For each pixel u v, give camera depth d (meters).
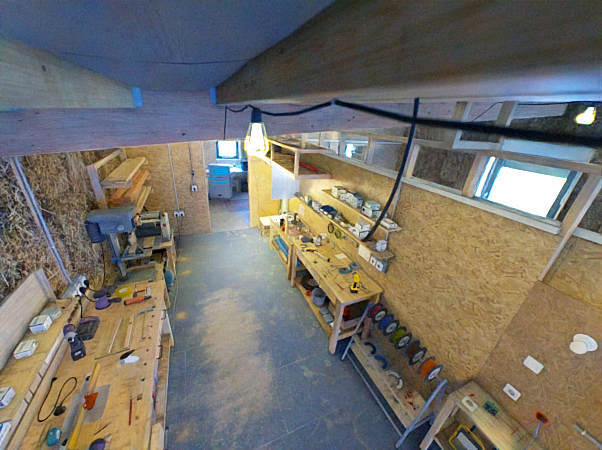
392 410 2.315
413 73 0.227
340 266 3.041
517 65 0.156
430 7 0.204
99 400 1.463
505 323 1.604
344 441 2.063
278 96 0.562
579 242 1.303
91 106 0.820
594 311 1.221
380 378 2.357
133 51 0.509
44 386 1.467
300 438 2.060
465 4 0.179
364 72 0.288
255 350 2.799
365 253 2.918
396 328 2.310
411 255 2.275
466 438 1.776
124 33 0.388
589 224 3.550
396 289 2.505
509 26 0.157
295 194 4.369
